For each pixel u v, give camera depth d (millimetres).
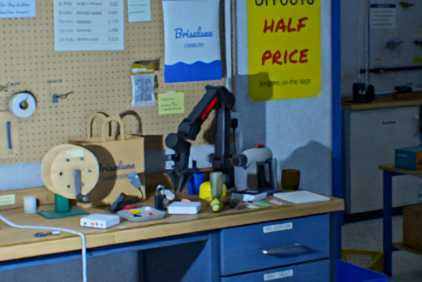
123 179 4075
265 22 4581
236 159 4153
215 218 3767
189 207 3832
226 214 3815
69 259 3522
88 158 3784
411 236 6079
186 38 4286
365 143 7690
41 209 3987
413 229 6056
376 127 7730
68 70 4102
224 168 4255
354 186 7676
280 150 4692
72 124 4133
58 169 3728
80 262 4232
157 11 4279
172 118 4365
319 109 4783
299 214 3961
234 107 4519
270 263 3928
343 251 6239
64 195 3750
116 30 4192
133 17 4224
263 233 3898
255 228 3877
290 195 4133
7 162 4008
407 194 7953
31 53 4015
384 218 6184
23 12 3983
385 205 6167
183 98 4383
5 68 3967
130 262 4351
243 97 4562
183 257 4009
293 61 4678
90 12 4125
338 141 4845
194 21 4299
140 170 4110
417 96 8113
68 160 3741
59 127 4105
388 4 8259
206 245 3825
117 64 4209
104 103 4196
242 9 4515
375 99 7934
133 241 3642
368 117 7681
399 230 7477
